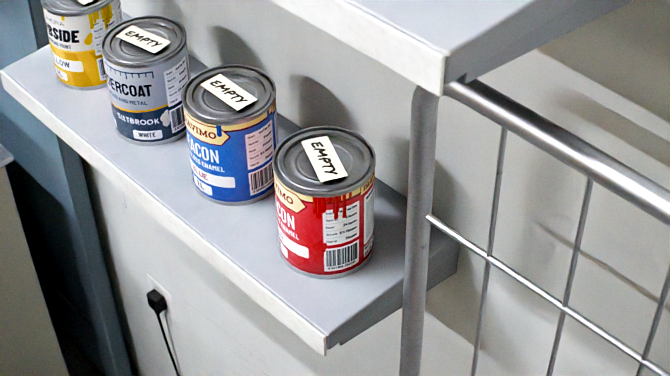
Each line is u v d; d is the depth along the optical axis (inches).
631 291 42.04
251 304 70.28
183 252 74.59
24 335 85.72
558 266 44.81
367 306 45.65
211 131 47.35
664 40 34.63
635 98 36.94
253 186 49.80
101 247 87.64
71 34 54.73
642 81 36.30
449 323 53.42
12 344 85.13
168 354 88.36
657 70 35.53
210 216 49.73
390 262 47.44
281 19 51.16
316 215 44.18
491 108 33.88
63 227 85.41
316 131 46.27
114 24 55.79
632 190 30.90
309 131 46.47
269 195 50.78
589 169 31.80
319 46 49.94
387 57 29.23
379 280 46.64
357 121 50.68
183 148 53.43
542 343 48.35
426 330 55.41
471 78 29.26
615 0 33.58
